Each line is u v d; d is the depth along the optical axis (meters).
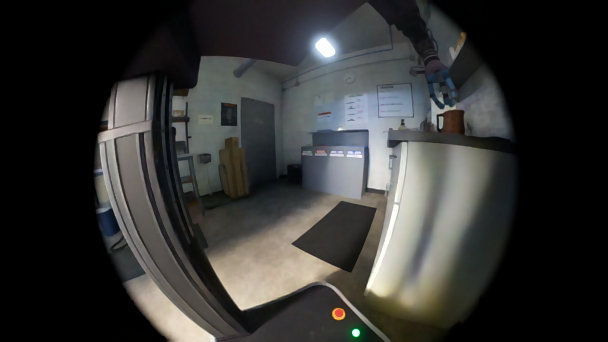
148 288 0.333
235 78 2.061
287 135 3.311
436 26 0.420
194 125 1.672
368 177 2.287
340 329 0.268
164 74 0.099
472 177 0.197
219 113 1.998
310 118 2.792
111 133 0.059
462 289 0.193
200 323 0.159
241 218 1.480
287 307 0.361
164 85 0.106
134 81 0.067
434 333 0.204
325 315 0.327
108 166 0.064
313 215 1.595
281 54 0.205
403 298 0.353
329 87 2.351
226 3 0.066
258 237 1.148
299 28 0.137
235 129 2.340
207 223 1.284
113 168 0.070
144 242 0.105
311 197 2.198
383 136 1.976
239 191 2.148
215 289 0.199
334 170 2.218
